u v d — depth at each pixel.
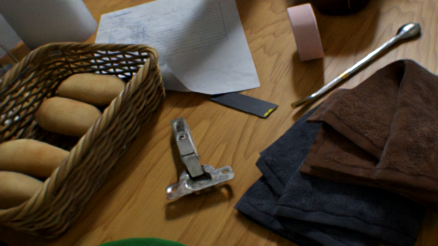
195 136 0.501
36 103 0.627
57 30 0.687
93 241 0.431
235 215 0.413
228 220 0.411
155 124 0.532
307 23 0.498
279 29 0.610
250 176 0.441
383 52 0.525
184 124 0.494
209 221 0.415
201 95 0.550
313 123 0.435
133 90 0.476
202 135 0.499
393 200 0.354
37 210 0.398
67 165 0.412
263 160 0.424
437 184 0.333
